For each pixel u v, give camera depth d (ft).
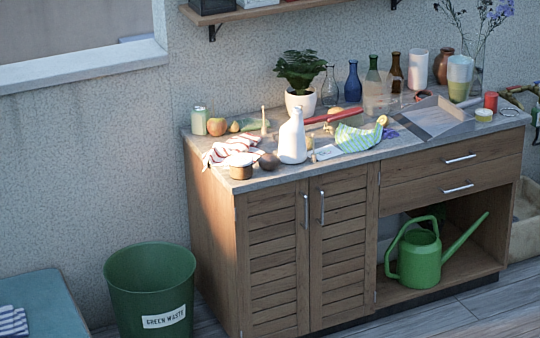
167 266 12.123
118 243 12.036
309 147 11.025
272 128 11.581
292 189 10.735
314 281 11.455
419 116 11.760
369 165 11.054
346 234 11.374
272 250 11.000
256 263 10.983
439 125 11.524
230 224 10.741
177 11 11.038
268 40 11.708
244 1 10.727
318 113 11.932
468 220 13.458
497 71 13.471
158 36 11.419
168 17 11.023
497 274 13.109
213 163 10.771
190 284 11.452
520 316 12.454
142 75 11.197
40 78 10.613
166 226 12.232
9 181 11.047
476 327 12.279
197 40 11.305
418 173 11.424
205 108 11.358
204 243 11.878
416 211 13.898
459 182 11.772
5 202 11.138
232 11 10.718
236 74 11.722
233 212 10.547
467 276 12.686
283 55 11.888
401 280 12.529
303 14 11.759
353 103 12.176
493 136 11.688
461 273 12.752
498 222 12.769
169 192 12.035
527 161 14.488
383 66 12.600
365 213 11.356
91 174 11.464
